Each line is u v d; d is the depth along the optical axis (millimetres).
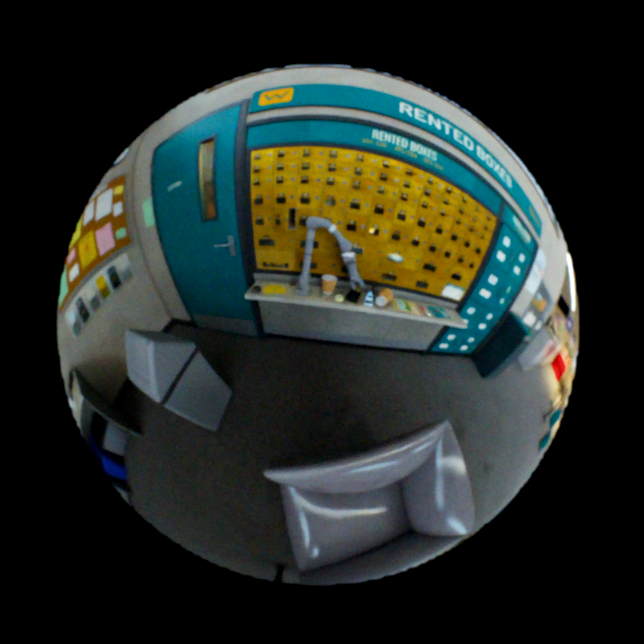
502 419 801
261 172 592
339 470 309
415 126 271
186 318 1501
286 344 1550
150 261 963
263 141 449
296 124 378
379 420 1031
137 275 883
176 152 328
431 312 991
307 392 1187
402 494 341
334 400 1151
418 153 410
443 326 1239
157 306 1247
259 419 975
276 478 282
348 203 708
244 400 1066
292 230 844
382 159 496
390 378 1330
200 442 740
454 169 394
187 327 1567
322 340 1566
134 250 754
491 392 1115
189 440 721
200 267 1030
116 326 688
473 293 930
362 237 837
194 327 1582
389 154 463
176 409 504
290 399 1127
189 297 1259
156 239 816
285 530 389
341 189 655
